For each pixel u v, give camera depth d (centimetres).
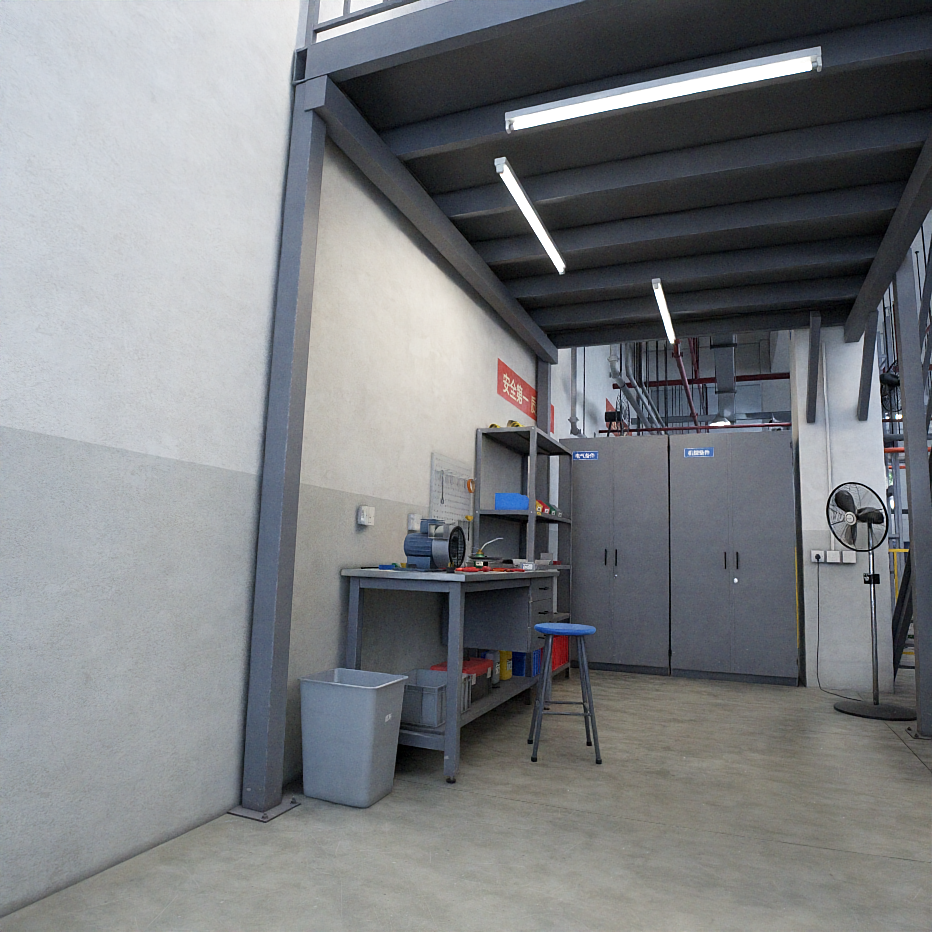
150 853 192.2
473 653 424.8
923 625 356.9
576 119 286.0
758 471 527.7
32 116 165.5
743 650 513.2
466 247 400.1
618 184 338.5
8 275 159.9
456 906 170.5
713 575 529.5
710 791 263.5
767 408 1088.1
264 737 229.8
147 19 200.1
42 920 152.7
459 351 433.3
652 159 333.5
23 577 162.2
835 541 499.6
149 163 201.3
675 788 266.6
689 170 325.4
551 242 393.2
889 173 339.1
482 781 270.0
